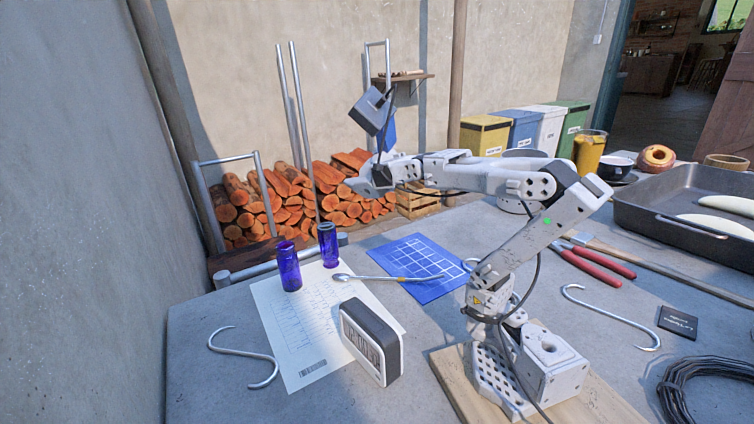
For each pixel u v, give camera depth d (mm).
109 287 335
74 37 492
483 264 311
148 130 1019
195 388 379
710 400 337
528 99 3549
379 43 2124
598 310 453
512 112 3098
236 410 353
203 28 1847
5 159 222
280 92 2187
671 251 579
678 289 489
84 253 299
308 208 2129
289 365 401
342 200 2273
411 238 660
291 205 2062
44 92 314
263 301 511
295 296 518
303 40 2145
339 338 436
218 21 1870
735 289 483
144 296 440
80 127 388
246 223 1917
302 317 475
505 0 2899
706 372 359
